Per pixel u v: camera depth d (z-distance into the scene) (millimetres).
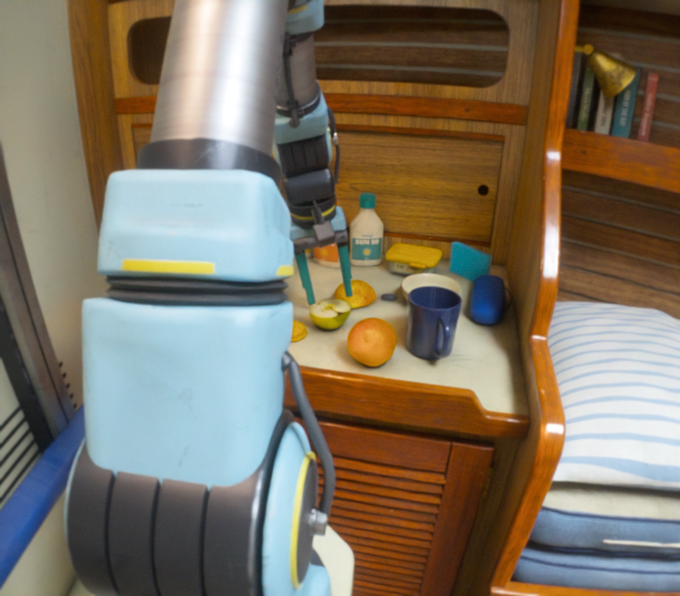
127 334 195
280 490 207
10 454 298
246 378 197
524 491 535
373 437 669
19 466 307
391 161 1008
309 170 602
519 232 883
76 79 922
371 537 780
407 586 834
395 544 785
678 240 941
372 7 1100
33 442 324
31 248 317
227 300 201
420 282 908
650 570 594
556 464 501
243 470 200
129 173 202
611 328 777
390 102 928
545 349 629
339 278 966
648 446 562
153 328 193
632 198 967
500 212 989
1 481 286
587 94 824
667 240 949
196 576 188
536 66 799
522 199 881
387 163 1012
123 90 1044
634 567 602
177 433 198
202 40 214
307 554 233
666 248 955
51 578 269
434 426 619
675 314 974
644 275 997
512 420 590
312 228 594
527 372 657
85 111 972
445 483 681
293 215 649
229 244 197
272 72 235
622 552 594
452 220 1037
